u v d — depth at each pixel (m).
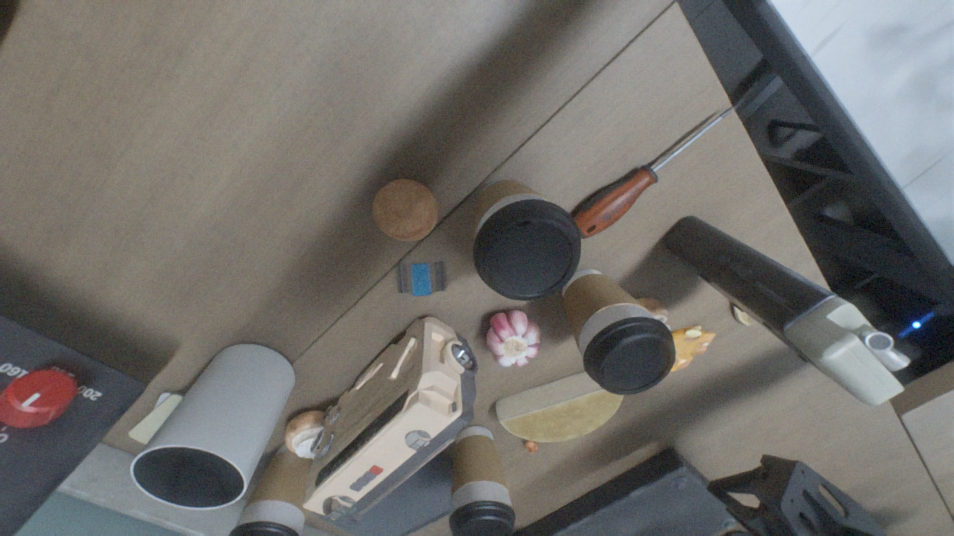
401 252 0.319
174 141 0.266
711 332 0.383
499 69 0.257
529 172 0.293
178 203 0.287
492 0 0.238
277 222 0.299
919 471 0.542
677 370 0.410
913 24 0.294
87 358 0.253
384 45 0.246
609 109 0.275
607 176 0.299
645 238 0.328
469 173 0.291
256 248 0.309
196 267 0.314
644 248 0.333
